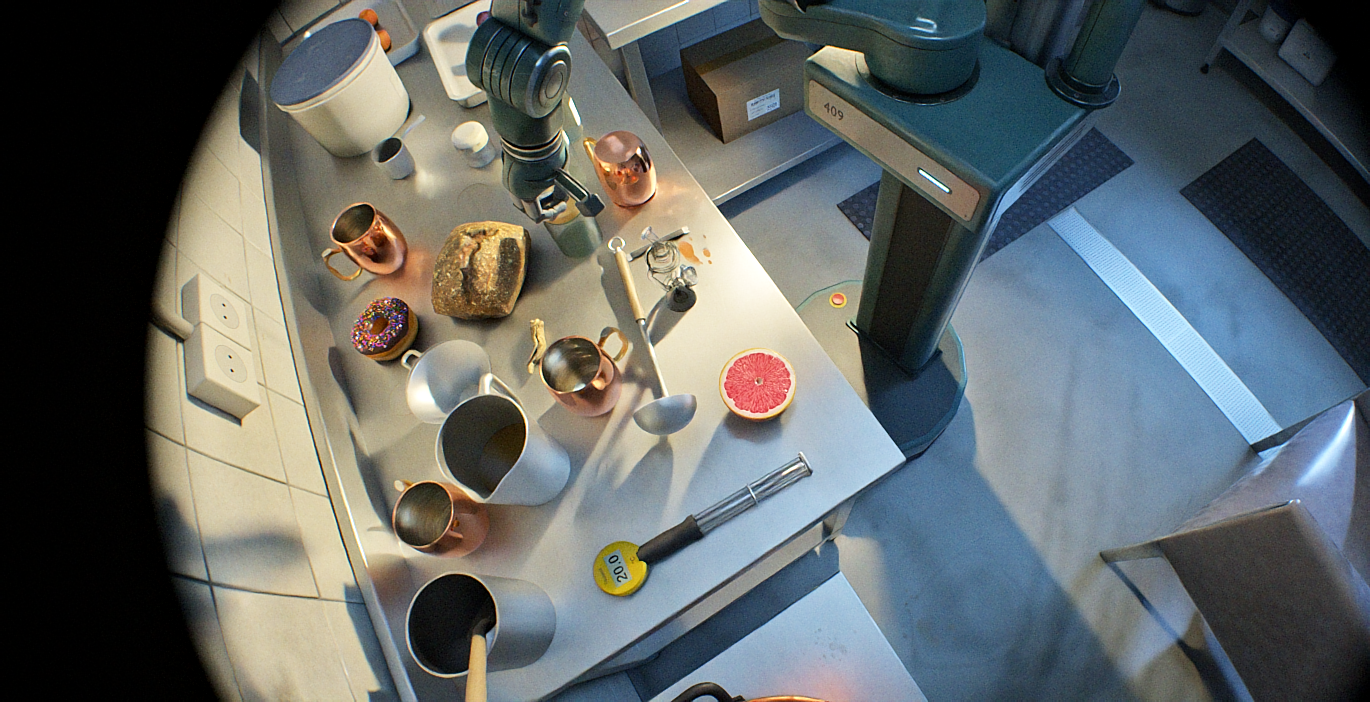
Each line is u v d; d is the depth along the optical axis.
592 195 0.543
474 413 0.671
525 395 0.811
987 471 1.628
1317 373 1.718
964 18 0.548
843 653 0.805
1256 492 1.149
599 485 0.760
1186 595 1.481
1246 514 0.973
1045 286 1.852
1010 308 1.824
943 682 1.425
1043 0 0.571
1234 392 1.698
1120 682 1.407
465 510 0.671
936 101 0.601
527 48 0.406
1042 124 0.590
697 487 0.756
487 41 0.401
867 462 0.764
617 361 0.807
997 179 0.561
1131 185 2.010
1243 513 0.995
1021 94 0.607
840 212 1.978
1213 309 1.812
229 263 0.681
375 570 0.648
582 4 0.410
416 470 0.772
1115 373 1.732
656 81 1.969
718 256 0.892
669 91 1.947
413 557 0.727
